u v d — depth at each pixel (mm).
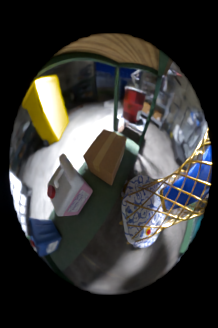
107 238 413
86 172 551
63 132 1176
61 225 307
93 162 363
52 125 742
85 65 1034
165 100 888
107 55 119
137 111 605
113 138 461
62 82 1748
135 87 461
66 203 214
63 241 237
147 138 1059
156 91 242
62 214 203
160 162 808
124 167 580
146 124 498
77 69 1209
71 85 2132
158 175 707
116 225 477
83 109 1846
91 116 1443
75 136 1052
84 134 1063
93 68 1137
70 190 228
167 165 784
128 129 1147
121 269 209
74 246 244
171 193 240
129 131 1115
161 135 1201
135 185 400
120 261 273
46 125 646
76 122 1342
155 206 321
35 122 437
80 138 1014
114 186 500
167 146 1022
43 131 693
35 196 445
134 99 505
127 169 571
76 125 1261
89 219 376
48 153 882
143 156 847
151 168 757
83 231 325
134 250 328
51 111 626
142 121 777
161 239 312
